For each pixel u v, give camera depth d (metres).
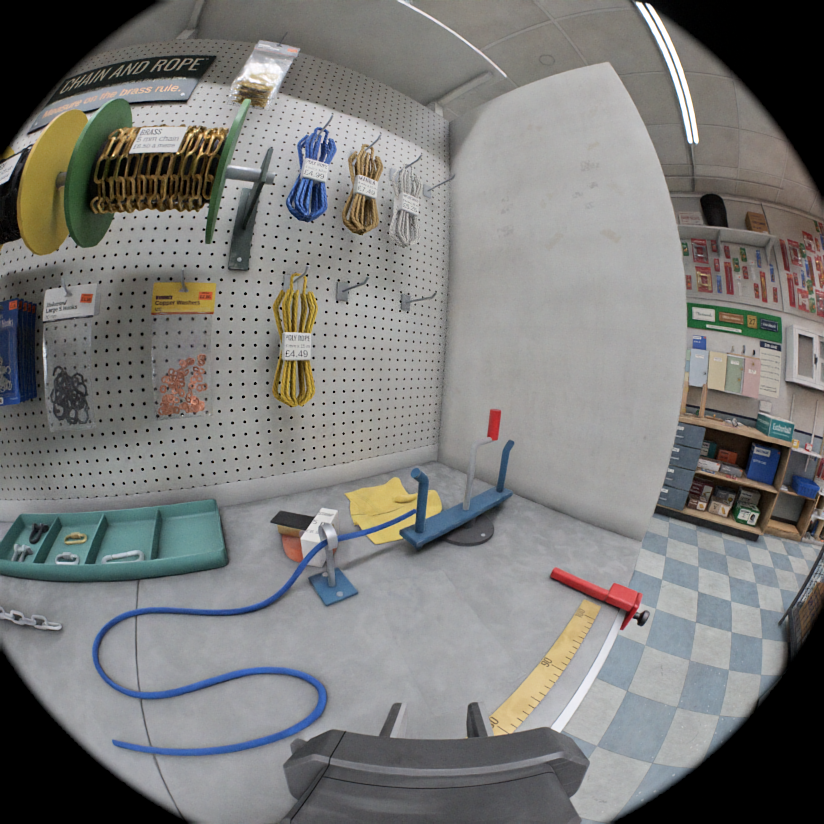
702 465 1.458
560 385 0.546
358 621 0.275
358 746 0.051
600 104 0.291
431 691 0.181
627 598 0.243
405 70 0.472
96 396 0.304
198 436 0.446
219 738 0.082
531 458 0.612
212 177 0.230
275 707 0.140
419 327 0.737
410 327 0.718
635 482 0.416
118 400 0.336
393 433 0.741
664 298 0.345
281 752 0.092
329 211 0.523
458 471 0.767
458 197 0.702
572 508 0.526
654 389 0.385
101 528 0.272
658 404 0.379
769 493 0.828
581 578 0.325
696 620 0.586
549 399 0.570
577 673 0.170
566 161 0.427
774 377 0.937
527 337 0.601
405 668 0.211
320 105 0.422
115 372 0.326
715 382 1.425
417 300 0.653
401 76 0.501
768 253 0.682
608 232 0.406
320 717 0.141
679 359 0.339
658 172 0.271
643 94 0.559
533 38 0.520
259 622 0.245
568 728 0.392
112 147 0.114
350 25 0.262
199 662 0.161
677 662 0.432
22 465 0.177
